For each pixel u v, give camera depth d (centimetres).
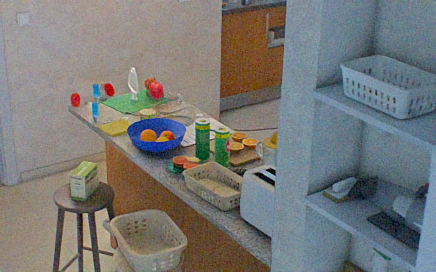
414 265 190.7
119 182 394.3
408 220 199.2
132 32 505.0
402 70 204.5
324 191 225.1
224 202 279.3
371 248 239.1
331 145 223.9
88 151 519.3
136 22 503.9
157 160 321.1
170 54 529.7
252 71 611.7
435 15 195.8
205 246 329.8
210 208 283.4
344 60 213.8
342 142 226.3
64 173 509.9
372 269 241.0
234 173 295.4
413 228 198.8
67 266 367.4
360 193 216.5
